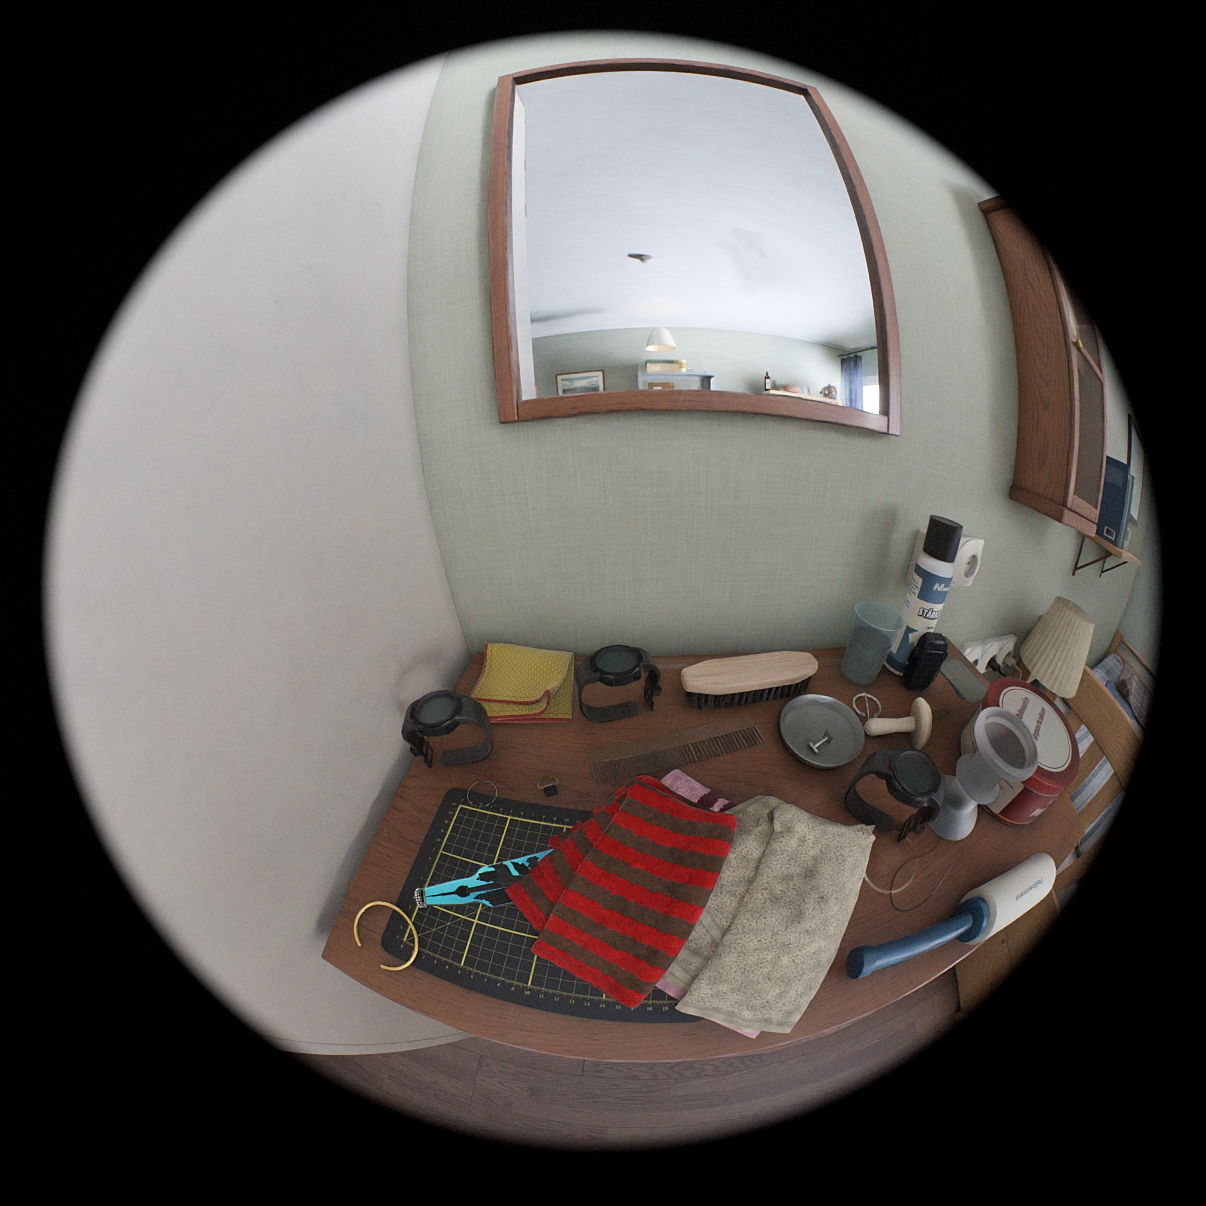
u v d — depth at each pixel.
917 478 0.301
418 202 0.185
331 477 0.223
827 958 0.085
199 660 0.102
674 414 0.319
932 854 0.132
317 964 0.086
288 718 0.172
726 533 0.374
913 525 0.331
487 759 0.304
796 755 0.264
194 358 0.062
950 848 0.126
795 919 0.112
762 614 0.418
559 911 0.155
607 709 0.359
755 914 0.125
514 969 0.124
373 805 0.244
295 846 0.138
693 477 0.349
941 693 0.287
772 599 0.407
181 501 0.086
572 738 0.328
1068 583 0.280
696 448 0.333
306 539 0.203
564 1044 0.073
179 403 0.065
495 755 0.308
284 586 0.181
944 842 0.135
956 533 0.240
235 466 0.125
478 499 0.382
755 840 0.175
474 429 0.342
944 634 0.400
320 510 0.215
